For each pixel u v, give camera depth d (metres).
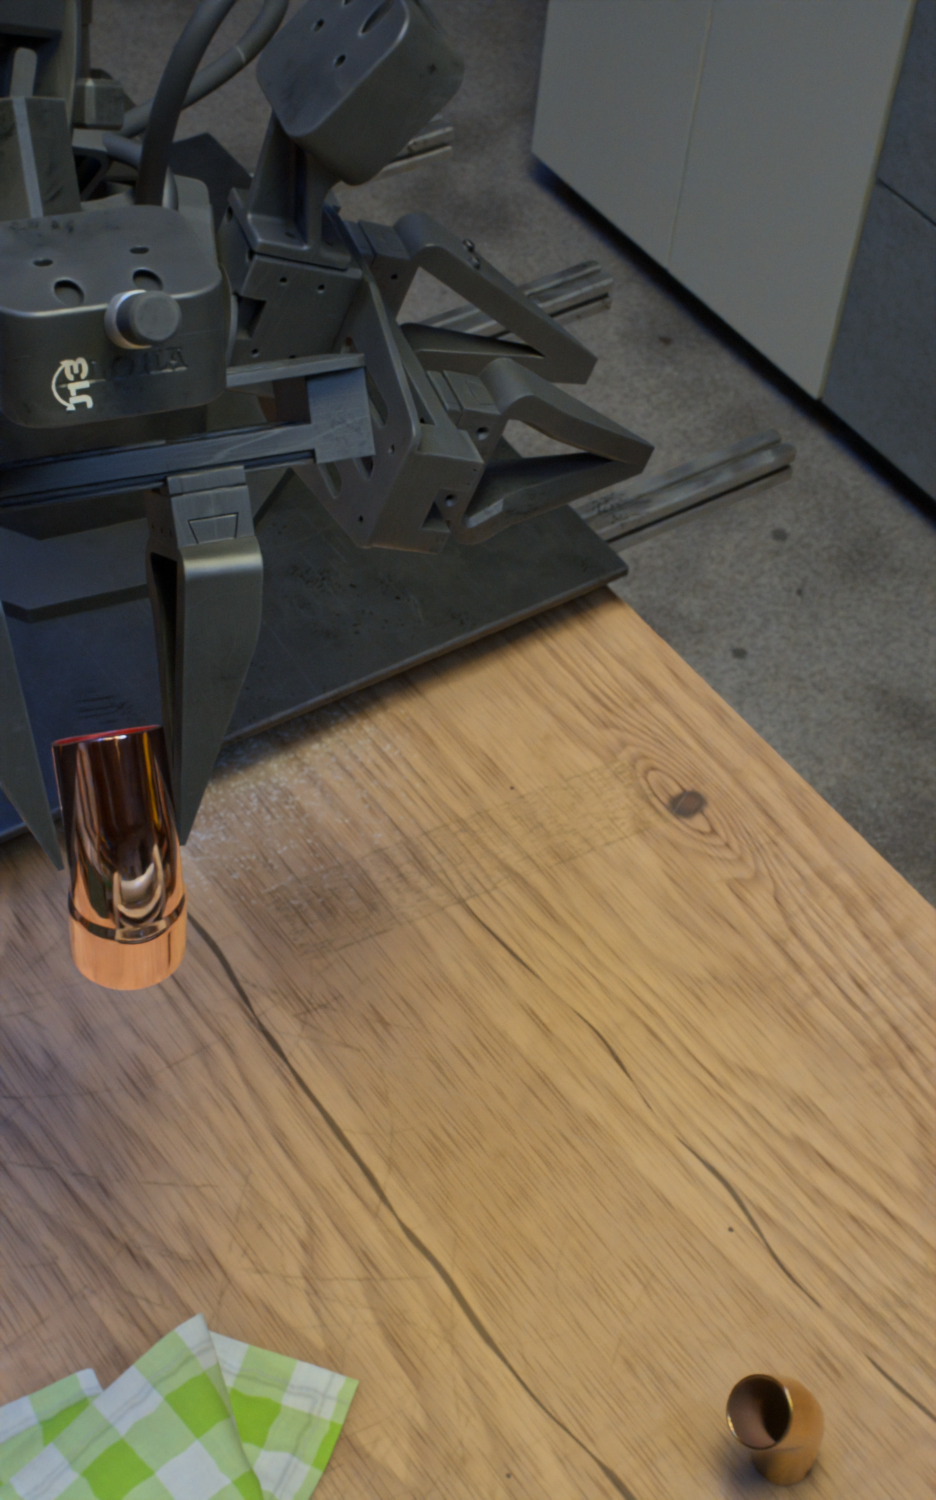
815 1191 0.939
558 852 1.040
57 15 0.596
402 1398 0.866
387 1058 0.962
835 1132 0.958
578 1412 0.869
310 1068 0.955
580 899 1.024
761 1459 0.853
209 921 0.999
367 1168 0.928
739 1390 0.826
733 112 2.474
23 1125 0.926
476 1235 0.913
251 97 2.945
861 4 2.265
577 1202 0.926
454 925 1.009
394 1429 0.858
